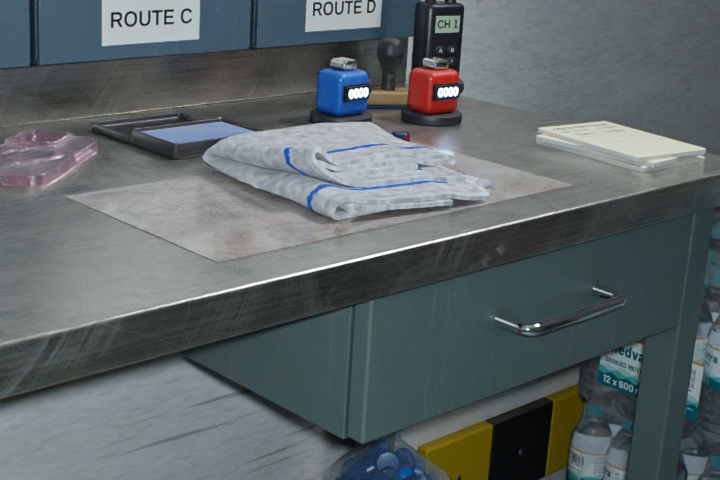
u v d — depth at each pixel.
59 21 1.211
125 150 1.175
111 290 0.805
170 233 0.928
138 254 0.879
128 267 0.851
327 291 0.883
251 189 1.062
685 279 1.291
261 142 1.087
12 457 1.362
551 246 1.057
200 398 1.531
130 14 1.264
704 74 2.147
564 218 1.060
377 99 1.432
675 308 1.289
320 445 1.704
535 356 1.135
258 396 1.599
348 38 1.481
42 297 0.786
